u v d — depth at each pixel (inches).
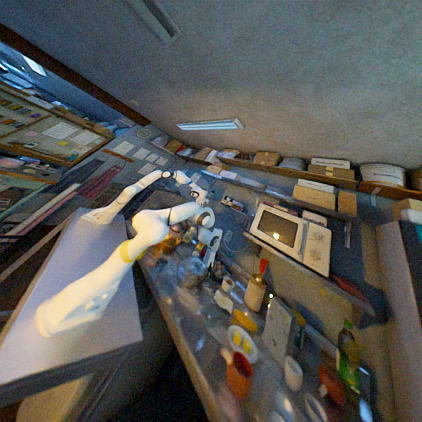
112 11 31.01
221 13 23.34
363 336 28.17
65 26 41.88
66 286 20.89
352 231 40.53
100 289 19.55
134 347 17.88
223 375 18.96
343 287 26.09
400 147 34.50
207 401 16.52
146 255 36.42
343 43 20.80
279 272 40.56
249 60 29.03
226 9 22.57
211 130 72.25
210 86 41.21
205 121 63.85
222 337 23.89
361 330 28.74
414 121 27.30
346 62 22.82
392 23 17.29
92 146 83.53
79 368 14.68
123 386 27.55
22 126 62.40
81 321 17.47
